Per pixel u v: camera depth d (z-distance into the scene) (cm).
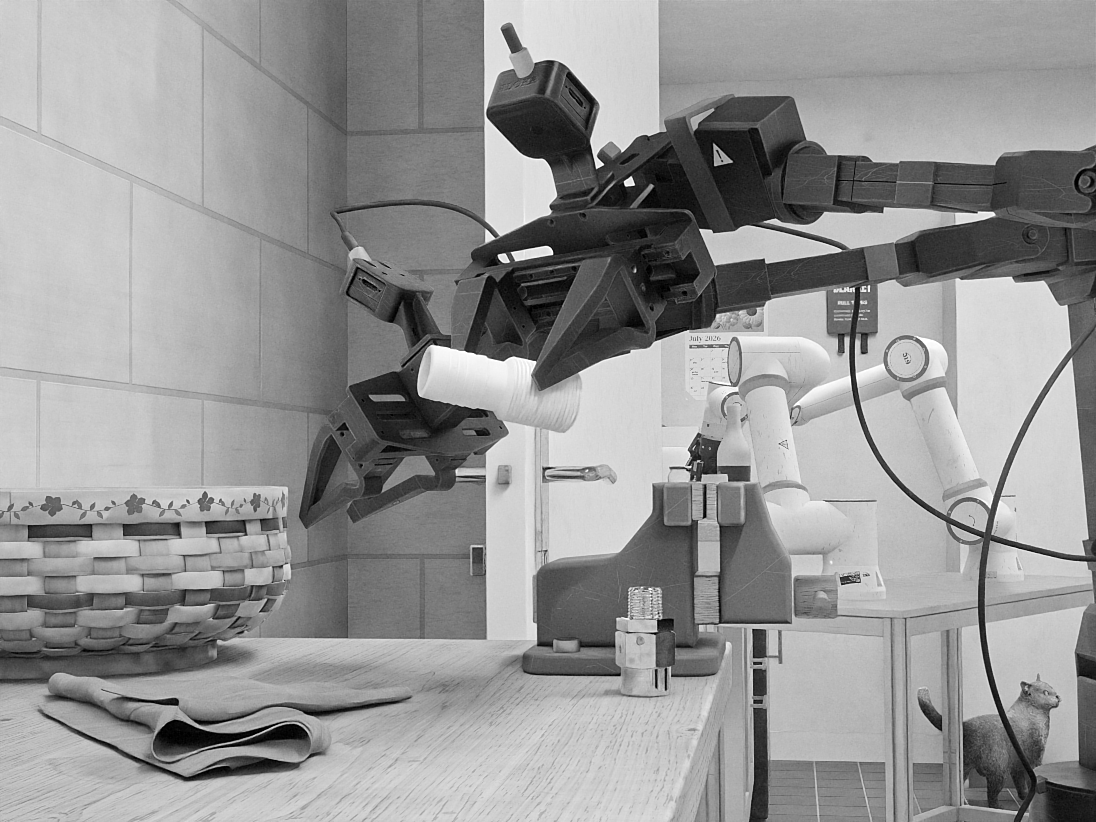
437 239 270.7
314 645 131.9
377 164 272.5
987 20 541.2
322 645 131.9
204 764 74.4
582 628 115.7
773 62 594.4
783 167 92.1
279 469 235.3
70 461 167.3
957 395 558.1
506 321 93.7
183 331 198.7
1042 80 607.6
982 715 518.5
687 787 76.4
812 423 614.4
